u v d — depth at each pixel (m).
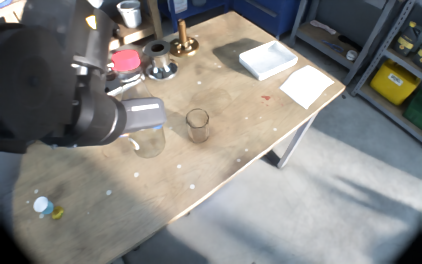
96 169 0.608
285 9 1.989
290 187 1.335
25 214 0.509
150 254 1.090
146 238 0.504
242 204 1.272
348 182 1.342
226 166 0.620
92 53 0.173
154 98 0.267
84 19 0.164
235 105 0.765
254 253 1.097
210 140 0.674
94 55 0.174
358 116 1.689
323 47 1.944
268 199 1.290
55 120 0.116
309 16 2.289
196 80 0.846
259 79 0.836
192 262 1.069
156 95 0.795
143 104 0.257
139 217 0.527
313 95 0.795
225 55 0.947
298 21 2.033
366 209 1.222
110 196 0.559
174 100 0.780
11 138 0.087
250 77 0.857
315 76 0.861
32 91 0.099
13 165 0.092
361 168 1.402
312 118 0.986
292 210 1.243
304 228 1.174
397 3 1.470
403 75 1.511
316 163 1.437
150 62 0.856
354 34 1.964
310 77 0.857
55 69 0.116
